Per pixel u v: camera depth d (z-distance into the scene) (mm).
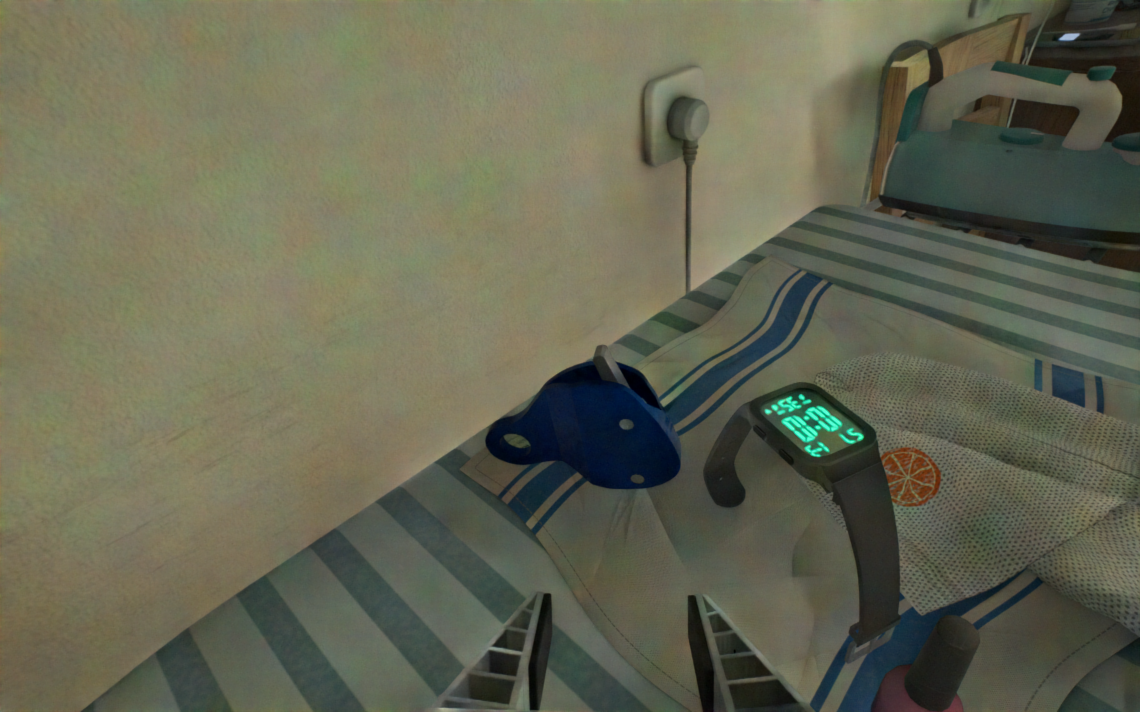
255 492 469
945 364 416
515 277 573
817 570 328
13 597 382
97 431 377
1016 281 533
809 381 447
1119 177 568
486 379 596
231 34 349
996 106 1093
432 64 441
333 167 419
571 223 598
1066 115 1178
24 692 410
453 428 590
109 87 321
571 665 299
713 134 705
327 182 420
